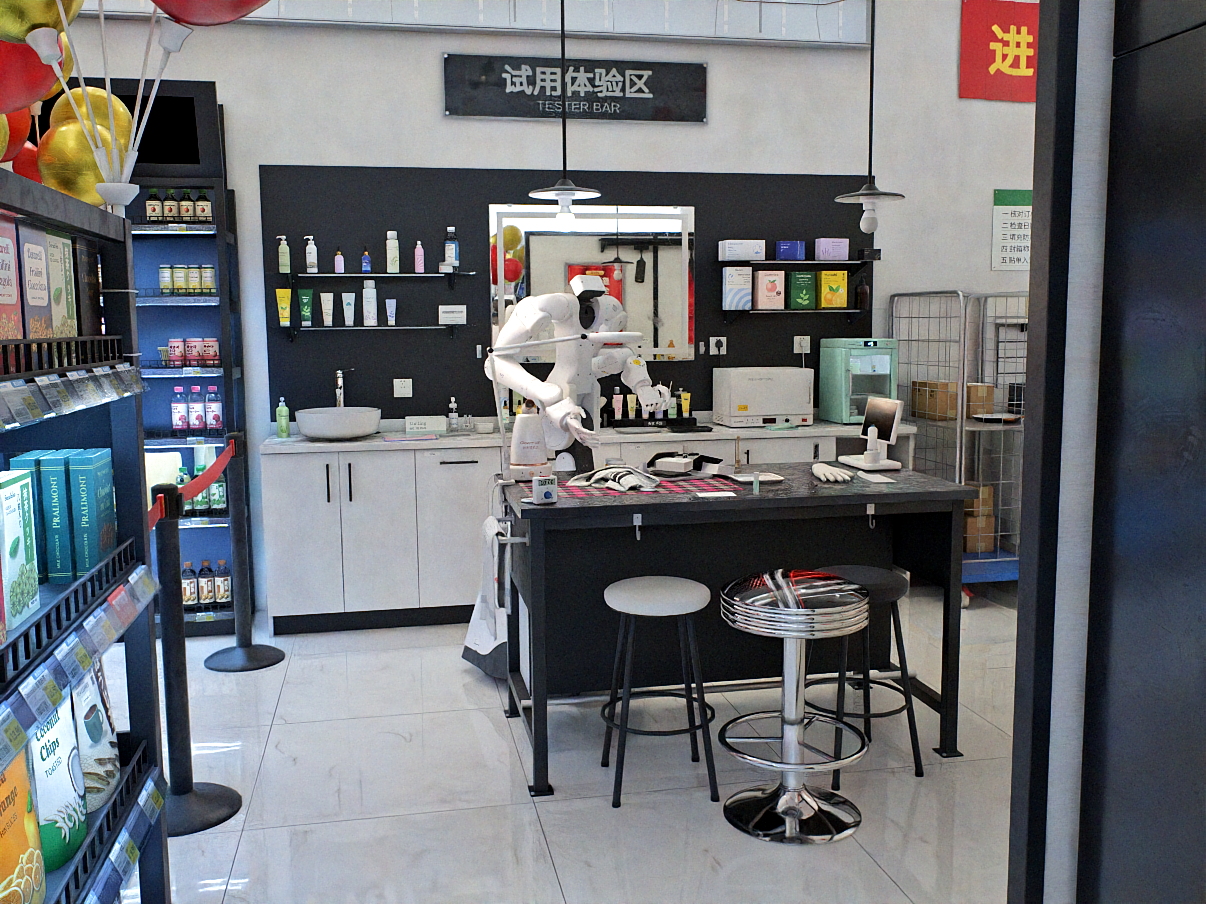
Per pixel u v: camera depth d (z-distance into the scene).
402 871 2.727
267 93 4.970
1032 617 1.974
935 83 5.595
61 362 1.101
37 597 1.165
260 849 2.849
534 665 3.118
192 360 4.653
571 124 5.255
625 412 5.331
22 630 0.958
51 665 0.993
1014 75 5.662
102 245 1.344
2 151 2.404
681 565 3.580
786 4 5.385
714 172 5.420
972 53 5.601
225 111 4.944
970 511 5.596
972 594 5.078
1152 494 1.769
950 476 5.863
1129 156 1.797
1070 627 1.995
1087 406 1.950
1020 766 2.027
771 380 5.234
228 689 4.105
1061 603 1.985
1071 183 1.882
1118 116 1.820
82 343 1.255
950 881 2.653
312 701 3.965
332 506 4.744
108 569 1.256
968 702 3.889
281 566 4.730
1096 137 1.894
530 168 5.241
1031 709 1.987
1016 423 5.242
